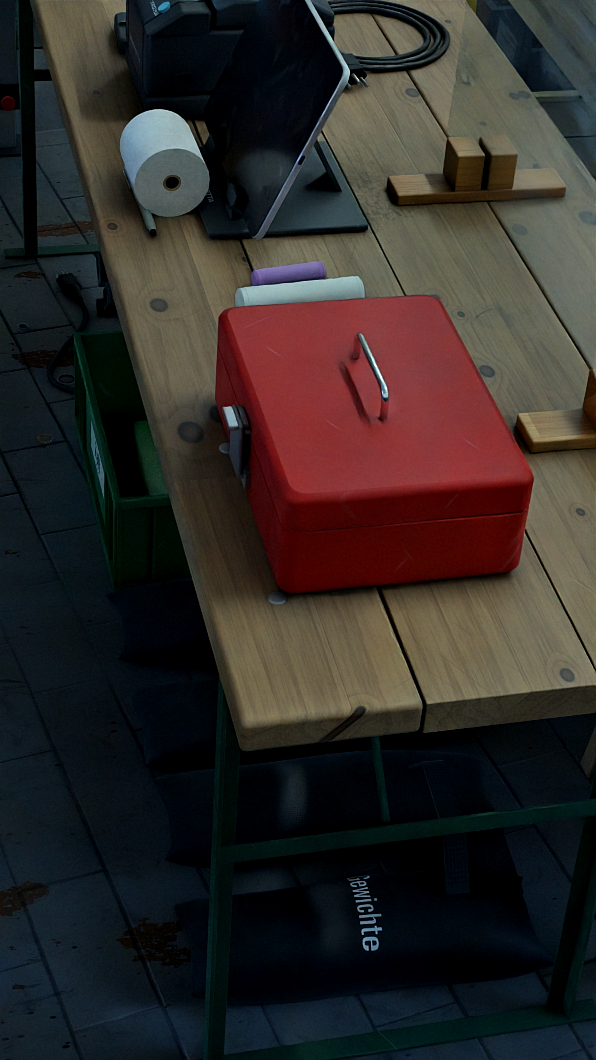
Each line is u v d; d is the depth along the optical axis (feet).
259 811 6.814
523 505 4.271
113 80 6.365
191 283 5.358
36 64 12.232
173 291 5.317
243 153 5.654
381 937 6.396
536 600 4.351
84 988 6.477
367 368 4.536
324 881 6.933
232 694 4.052
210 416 4.845
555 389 5.054
